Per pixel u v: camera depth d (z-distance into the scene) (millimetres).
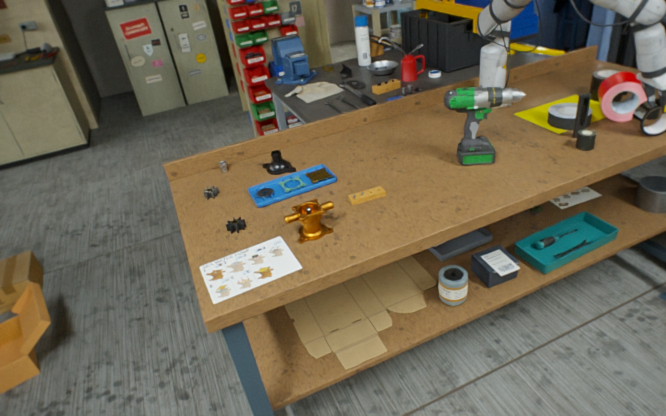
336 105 1929
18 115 3874
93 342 2177
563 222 1779
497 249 1636
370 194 1279
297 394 1315
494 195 1232
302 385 1338
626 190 1981
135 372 1999
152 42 4571
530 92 1817
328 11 6296
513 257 1591
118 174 3714
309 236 1156
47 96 3898
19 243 2996
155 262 2658
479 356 1877
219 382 1908
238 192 1399
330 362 1397
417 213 1201
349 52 6073
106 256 2763
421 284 1633
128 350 2110
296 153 1583
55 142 4082
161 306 2338
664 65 1275
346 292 1641
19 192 3638
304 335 1494
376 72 2165
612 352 1823
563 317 1997
